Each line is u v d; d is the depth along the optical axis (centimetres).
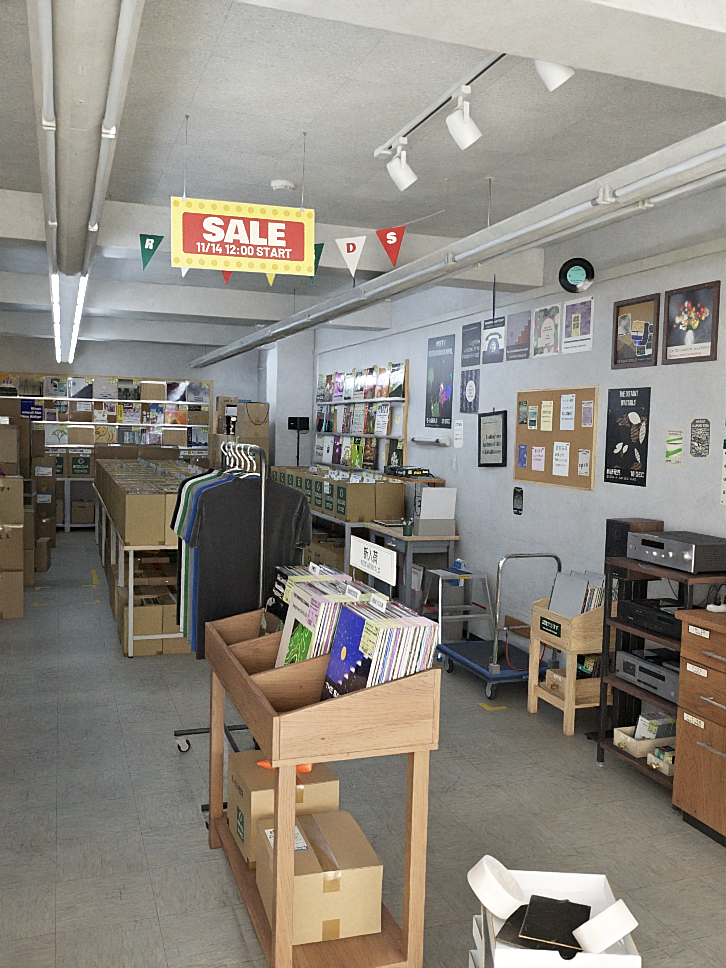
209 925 262.0
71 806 340.5
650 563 376.8
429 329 700.0
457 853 311.2
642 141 334.2
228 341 992.6
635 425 448.3
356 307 568.9
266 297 740.2
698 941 259.9
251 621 311.7
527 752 411.5
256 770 288.3
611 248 468.3
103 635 614.5
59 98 216.7
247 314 735.7
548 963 206.0
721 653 315.7
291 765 212.7
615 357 463.3
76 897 275.3
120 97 224.1
